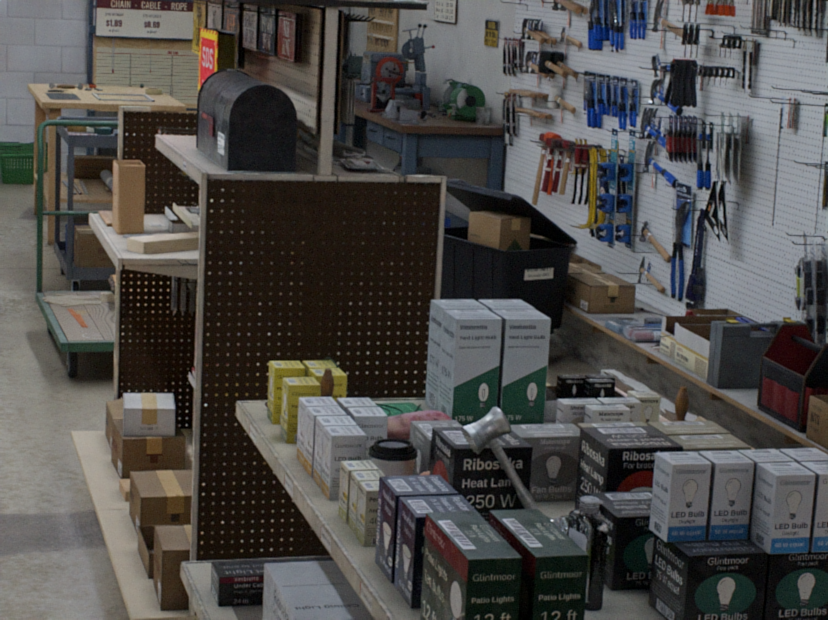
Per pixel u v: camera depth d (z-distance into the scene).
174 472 5.237
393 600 2.571
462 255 8.010
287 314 4.378
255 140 4.298
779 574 2.523
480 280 7.915
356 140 13.477
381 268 4.419
